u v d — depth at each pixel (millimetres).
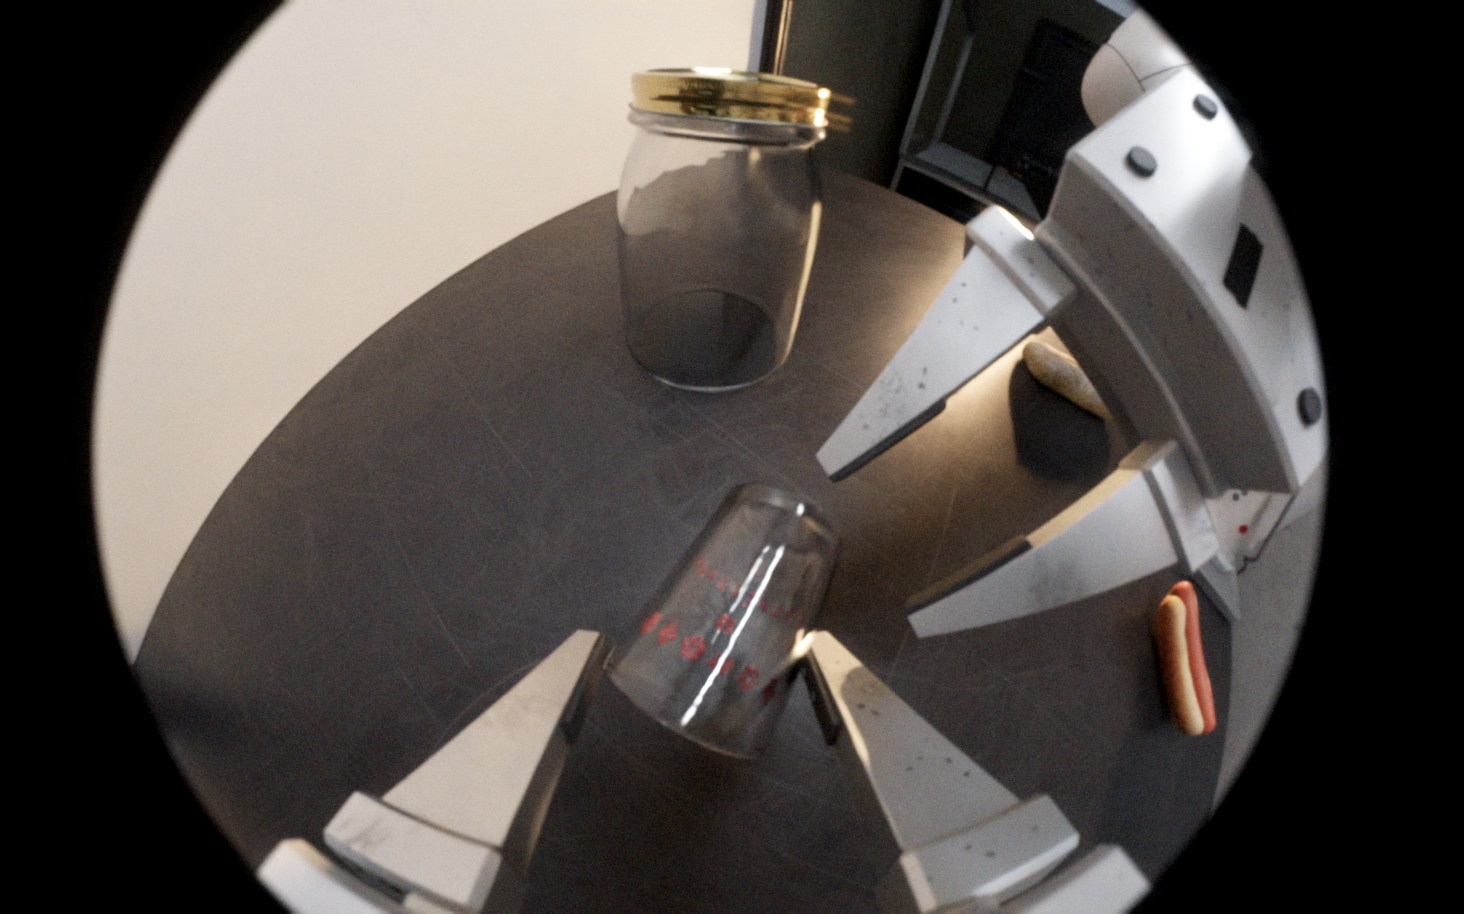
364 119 129
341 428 190
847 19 545
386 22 86
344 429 190
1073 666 136
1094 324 52
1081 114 1252
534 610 149
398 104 143
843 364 242
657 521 177
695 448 199
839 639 151
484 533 166
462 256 282
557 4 167
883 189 481
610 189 382
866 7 547
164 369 75
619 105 304
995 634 151
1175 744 87
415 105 154
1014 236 56
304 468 171
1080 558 51
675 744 125
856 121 984
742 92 92
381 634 131
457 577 152
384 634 131
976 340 65
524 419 202
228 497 147
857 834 103
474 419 200
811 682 75
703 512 181
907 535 179
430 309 256
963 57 1432
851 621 156
